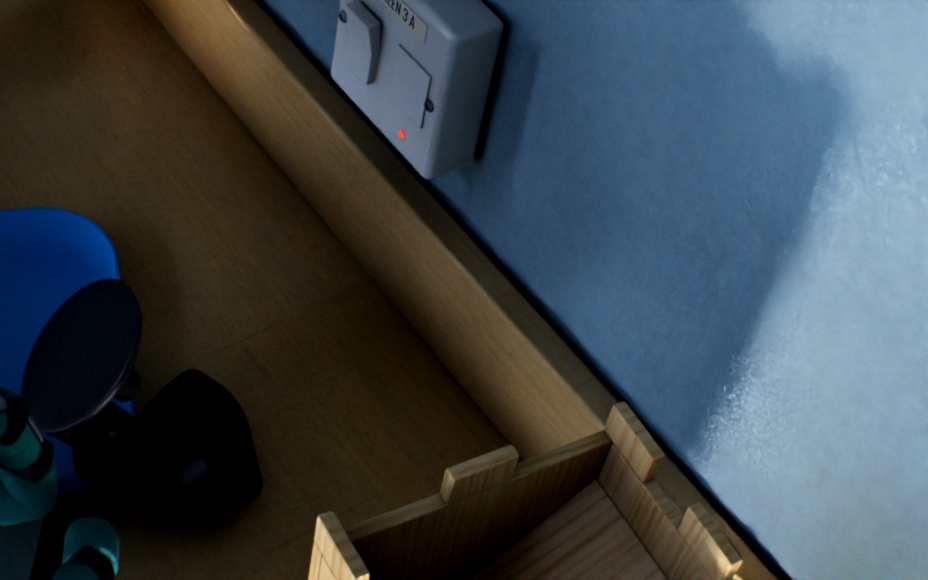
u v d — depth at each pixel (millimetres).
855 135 493
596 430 648
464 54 626
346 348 742
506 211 690
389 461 698
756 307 568
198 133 832
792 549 600
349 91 703
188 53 871
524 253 690
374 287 773
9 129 809
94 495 655
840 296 527
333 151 760
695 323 603
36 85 838
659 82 569
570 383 658
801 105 509
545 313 694
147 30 888
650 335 632
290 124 790
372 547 396
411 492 688
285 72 775
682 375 623
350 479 687
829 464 563
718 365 600
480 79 645
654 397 645
